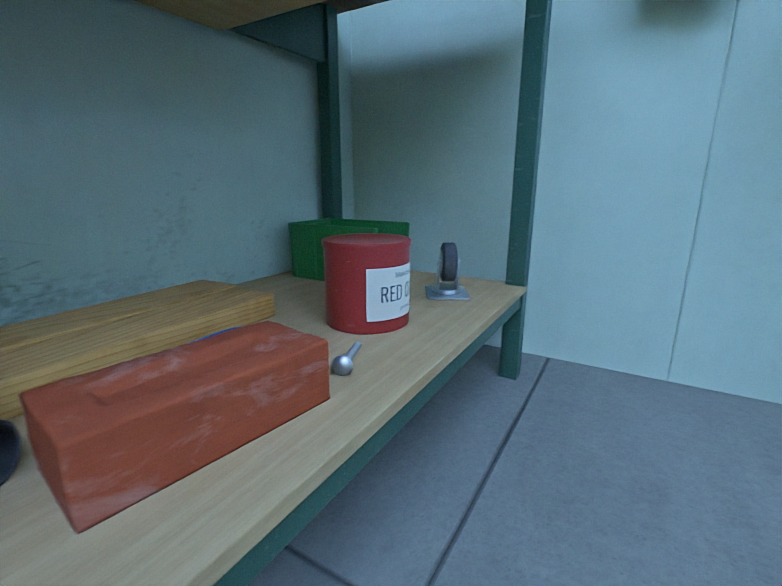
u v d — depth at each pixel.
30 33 0.555
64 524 0.258
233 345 0.393
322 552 0.485
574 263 0.952
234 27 0.764
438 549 0.489
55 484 0.262
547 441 0.694
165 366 0.345
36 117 0.572
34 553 0.238
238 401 0.324
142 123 0.694
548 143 0.926
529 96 0.772
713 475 0.611
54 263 0.613
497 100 0.962
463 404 0.810
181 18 0.727
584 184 0.906
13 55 0.543
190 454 0.299
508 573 0.458
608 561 0.472
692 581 0.448
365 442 0.377
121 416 0.263
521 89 0.776
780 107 0.720
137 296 0.640
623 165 0.861
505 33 0.922
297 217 1.042
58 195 0.606
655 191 0.842
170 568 0.229
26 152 0.568
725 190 0.784
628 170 0.858
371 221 0.971
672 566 0.466
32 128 0.570
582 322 0.971
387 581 0.449
